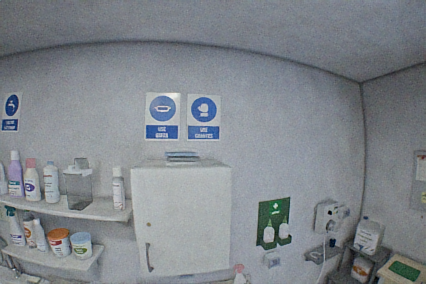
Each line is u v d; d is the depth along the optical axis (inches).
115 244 30.23
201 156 36.21
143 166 23.93
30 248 19.58
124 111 32.74
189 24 29.79
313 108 44.68
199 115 36.48
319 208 42.36
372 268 34.97
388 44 25.96
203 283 34.14
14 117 24.96
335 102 47.54
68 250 22.70
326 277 44.80
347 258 47.92
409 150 33.79
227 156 37.60
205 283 34.16
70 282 25.11
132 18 25.98
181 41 35.91
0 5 10.86
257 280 37.88
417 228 26.82
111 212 24.21
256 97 40.16
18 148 25.17
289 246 40.71
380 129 44.83
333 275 43.16
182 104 35.82
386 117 42.29
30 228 20.54
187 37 34.41
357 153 49.62
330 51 35.62
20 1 12.66
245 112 39.22
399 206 34.78
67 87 29.44
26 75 26.14
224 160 37.38
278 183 40.46
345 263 47.66
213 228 24.12
